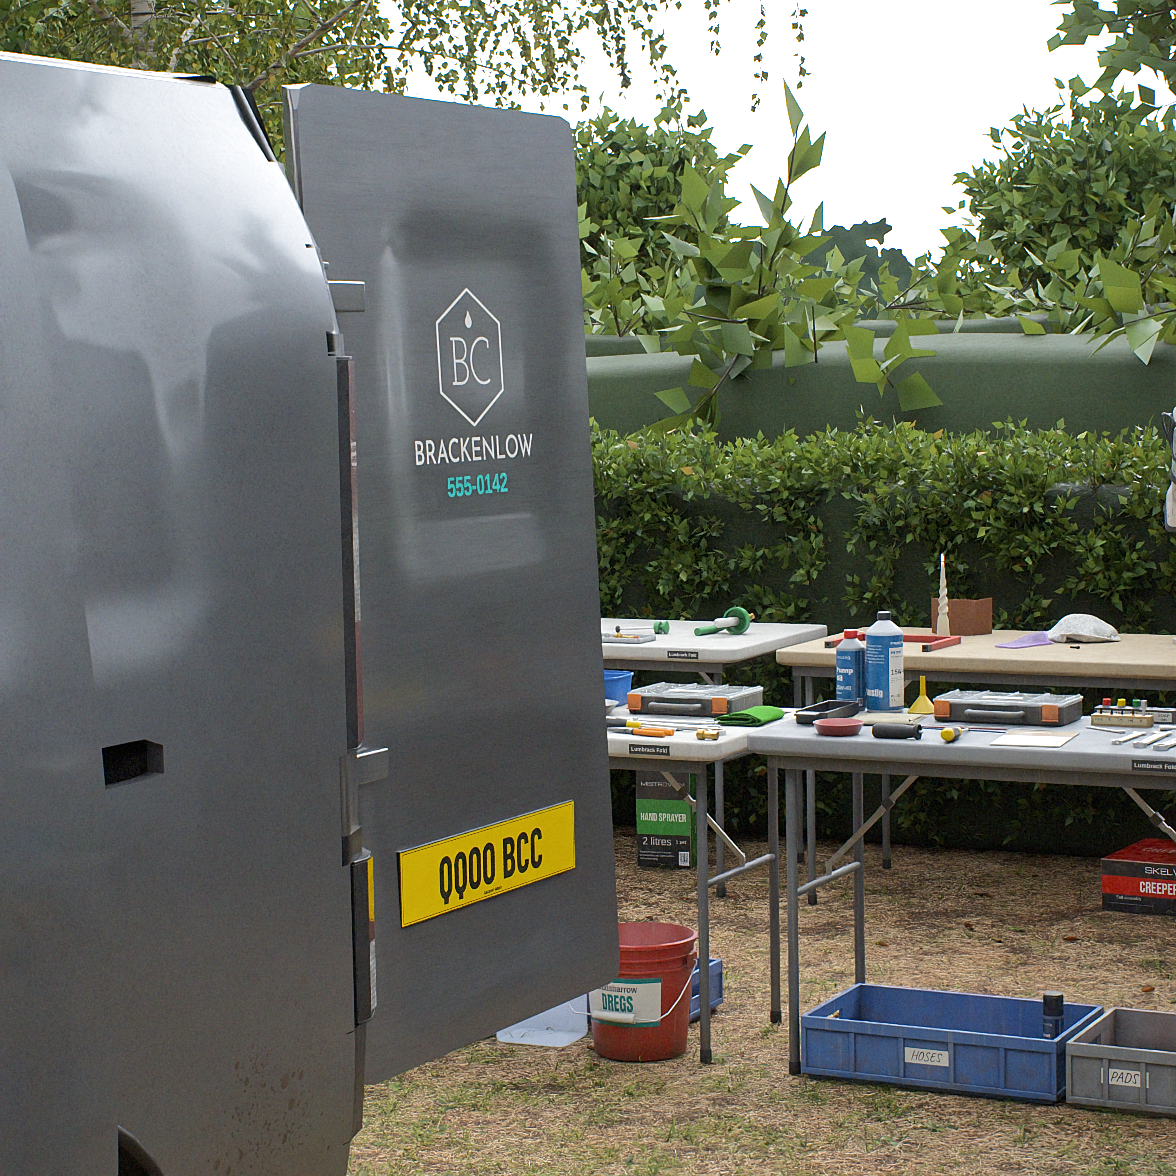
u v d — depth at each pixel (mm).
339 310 3914
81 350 3313
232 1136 3509
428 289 4196
